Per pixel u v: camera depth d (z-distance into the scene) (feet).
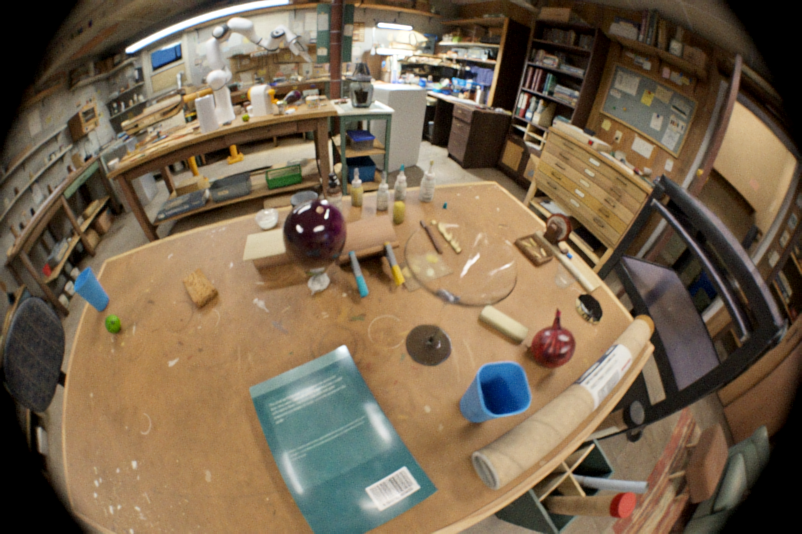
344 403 0.895
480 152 8.782
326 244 1.025
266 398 0.851
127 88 4.523
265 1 4.805
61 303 2.143
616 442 2.482
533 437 0.742
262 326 1.192
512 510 1.616
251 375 0.993
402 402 1.009
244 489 0.607
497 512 1.928
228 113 4.071
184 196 4.835
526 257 1.799
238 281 1.381
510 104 8.548
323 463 0.708
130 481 0.349
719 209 3.798
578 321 1.389
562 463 1.537
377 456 0.755
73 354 0.601
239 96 7.264
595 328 1.350
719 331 2.657
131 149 4.652
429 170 2.022
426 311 1.378
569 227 1.750
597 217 4.911
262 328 1.184
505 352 1.221
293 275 1.468
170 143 3.376
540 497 1.327
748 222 2.471
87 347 0.710
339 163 7.552
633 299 2.088
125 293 1.119
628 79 3.852
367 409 0.888
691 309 1.904
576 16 3.890
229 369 0.987
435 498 0.704
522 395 0.791
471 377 1.114
